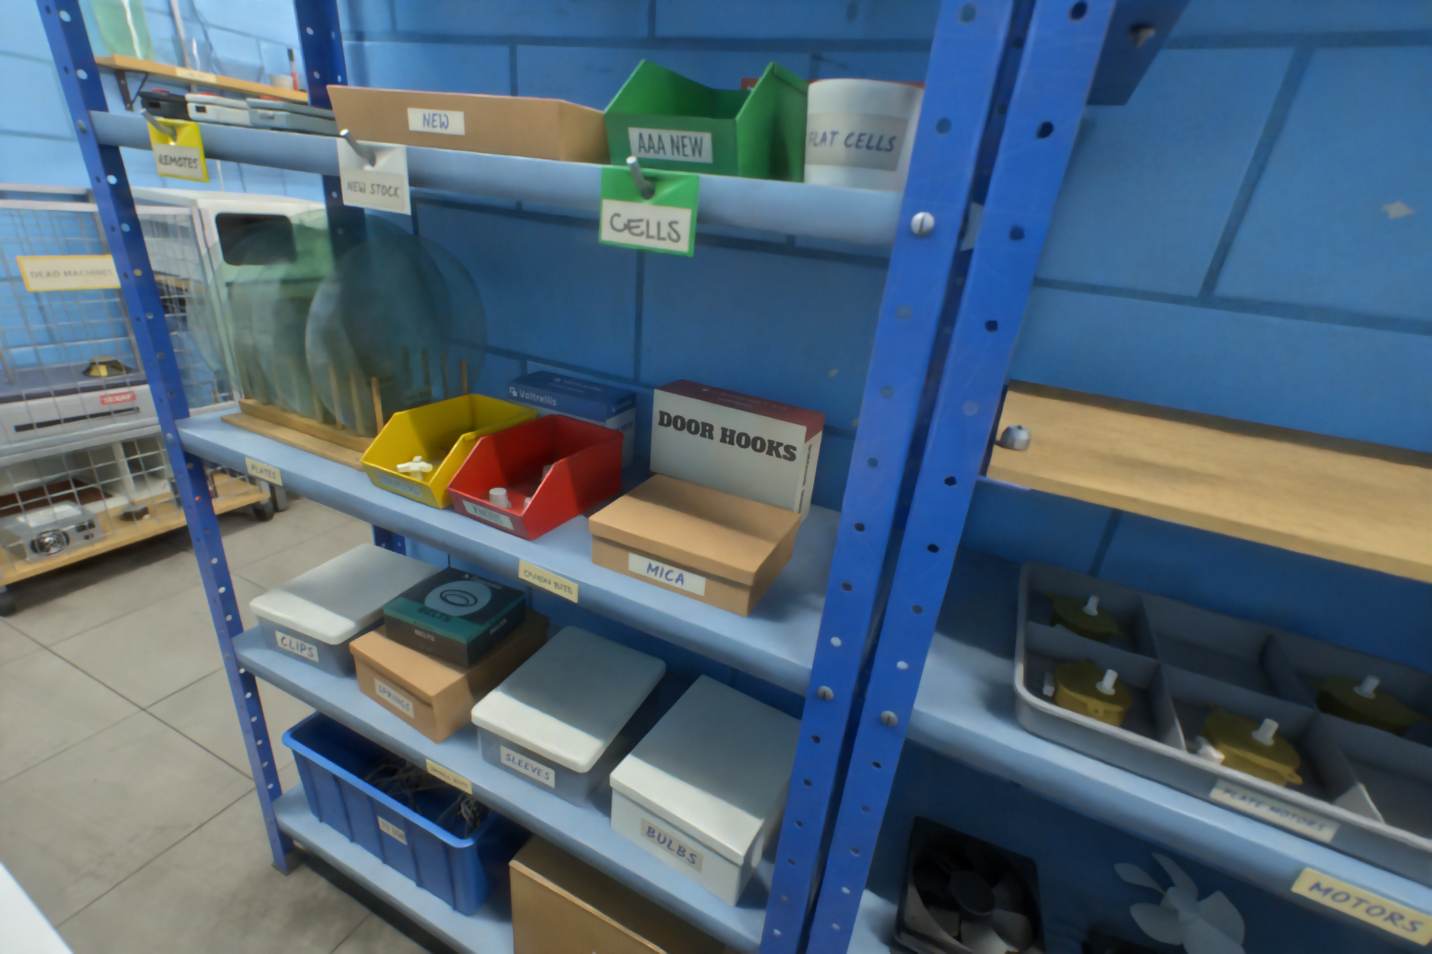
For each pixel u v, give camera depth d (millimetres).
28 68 1864
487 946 939
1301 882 398
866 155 406
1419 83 488
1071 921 650
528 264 889
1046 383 656
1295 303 556
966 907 602
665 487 674
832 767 528
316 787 1043
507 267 906
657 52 720
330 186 940
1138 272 595
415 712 832
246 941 1045
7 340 1956
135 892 1099
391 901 999
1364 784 452
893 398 407
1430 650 595
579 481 689
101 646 1607
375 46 881
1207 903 665
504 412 807
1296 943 657
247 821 1226
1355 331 546
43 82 1895
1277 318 564
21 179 1902
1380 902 383
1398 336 536
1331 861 396
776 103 457
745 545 577
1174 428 521
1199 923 647
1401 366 541
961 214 360
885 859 689
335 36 876
